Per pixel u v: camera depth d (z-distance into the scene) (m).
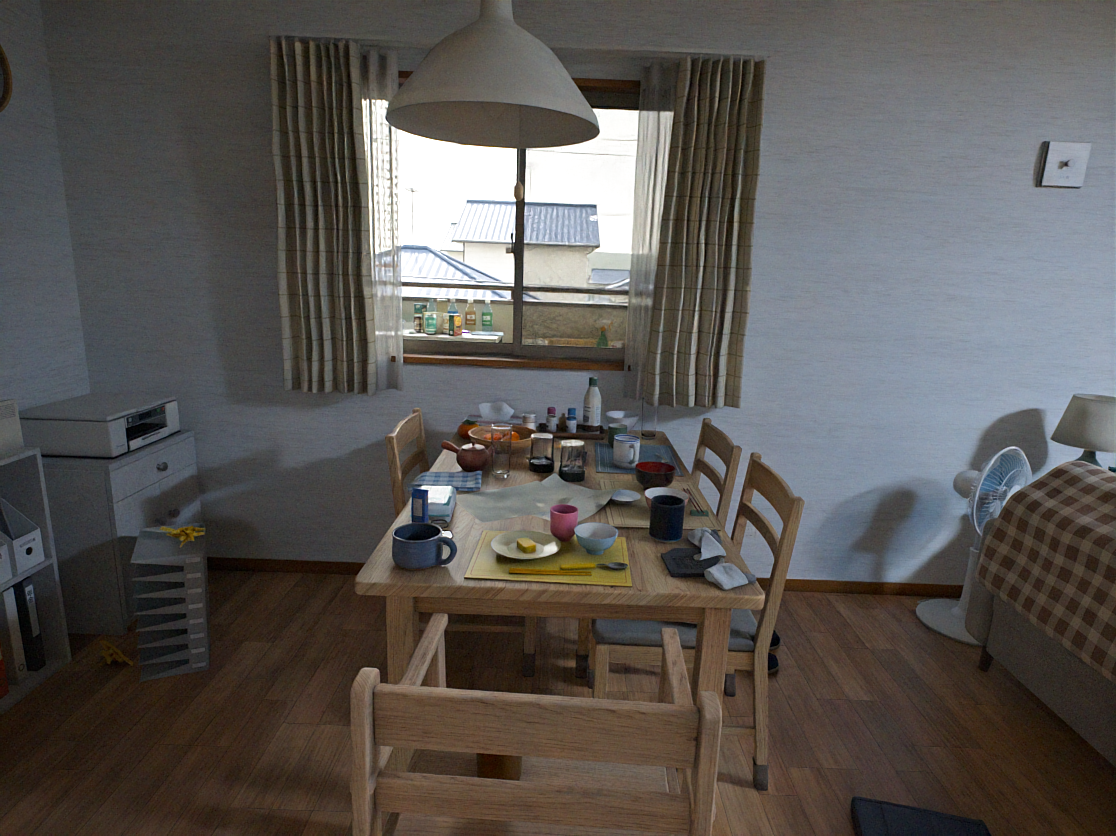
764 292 2.590
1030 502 2.010
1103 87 2.415
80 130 2.463
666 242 2.408
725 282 2.500
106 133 2.465
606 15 2.367
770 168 2.484
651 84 2.349
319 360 2.549
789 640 2.486
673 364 2.509
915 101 2.428
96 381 2.683
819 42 2.384
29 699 1.991
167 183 2.505
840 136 2.457
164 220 2.536
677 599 1.292
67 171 2.497
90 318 2.624
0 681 1.960
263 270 2.578
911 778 1.813
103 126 2.459
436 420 2.715
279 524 2.824
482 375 2.671
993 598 2.222
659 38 2.383
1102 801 1.758
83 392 2.655
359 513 2.811
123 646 2.280
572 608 1.376
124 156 2.484
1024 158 2.472
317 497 2.795
